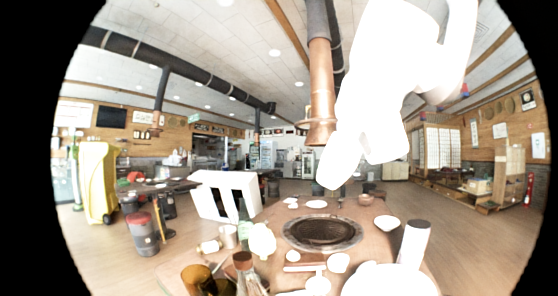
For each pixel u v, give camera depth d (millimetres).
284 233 607
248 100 3124
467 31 58
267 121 6679
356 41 120
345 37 1561
